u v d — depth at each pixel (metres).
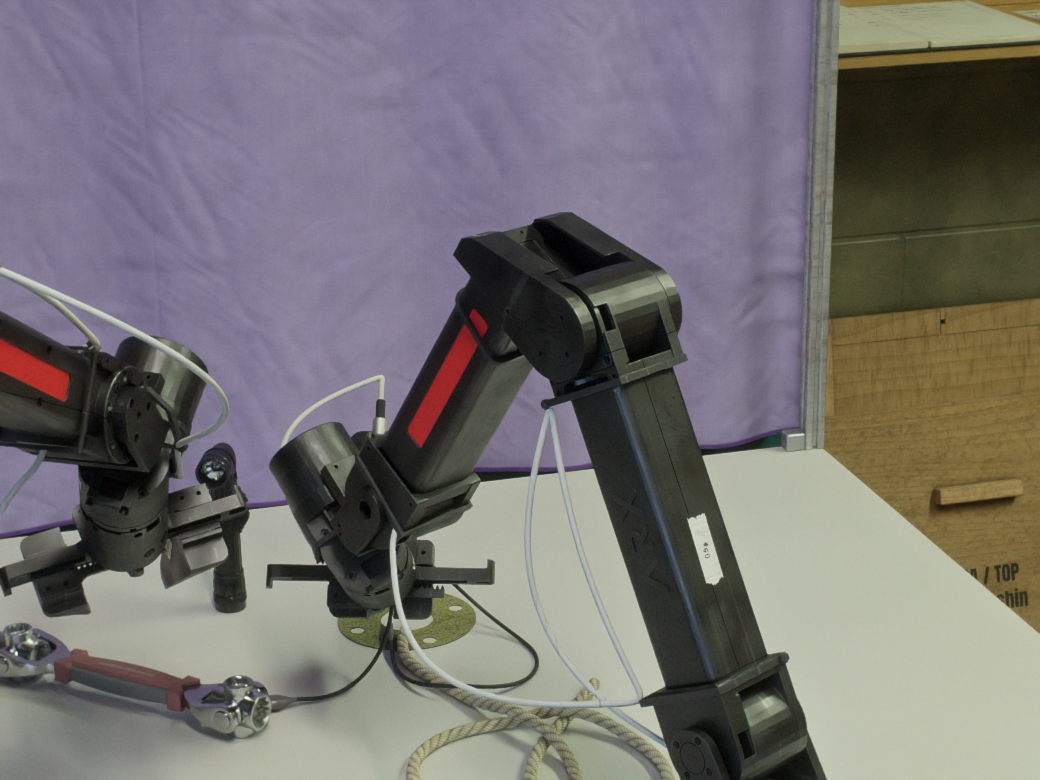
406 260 2.030
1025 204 3.375
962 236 3.364
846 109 3.242
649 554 1.280
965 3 3.190
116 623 1.802
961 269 3.383
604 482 1.294
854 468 3.276
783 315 2.159
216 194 1.932
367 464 1.457
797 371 2.184
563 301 1.257
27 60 1.860
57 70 1.871
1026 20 3.049
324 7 1.919
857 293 3.348
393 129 1.984
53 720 1.643
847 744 1.591
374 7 1.939
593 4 1.979
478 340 1.343
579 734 1.612
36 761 1.584
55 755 1.592
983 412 3.349
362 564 1.519
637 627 1.782
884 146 3.278
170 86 1.889
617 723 1.601
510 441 2.102
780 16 2.052
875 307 3.364
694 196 2.074
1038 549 3.360
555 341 1.270
